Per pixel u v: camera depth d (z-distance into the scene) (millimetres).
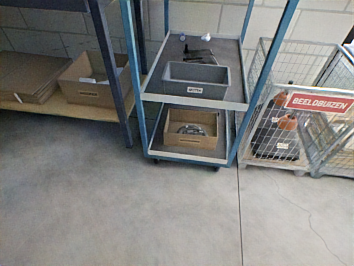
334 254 957
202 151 1111
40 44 1471
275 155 1167
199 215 1060
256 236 1000
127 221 1030
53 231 988
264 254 948
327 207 1110
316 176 1208
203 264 914
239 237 994
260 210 1088
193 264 913
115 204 1087
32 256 916
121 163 1261
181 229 1011
